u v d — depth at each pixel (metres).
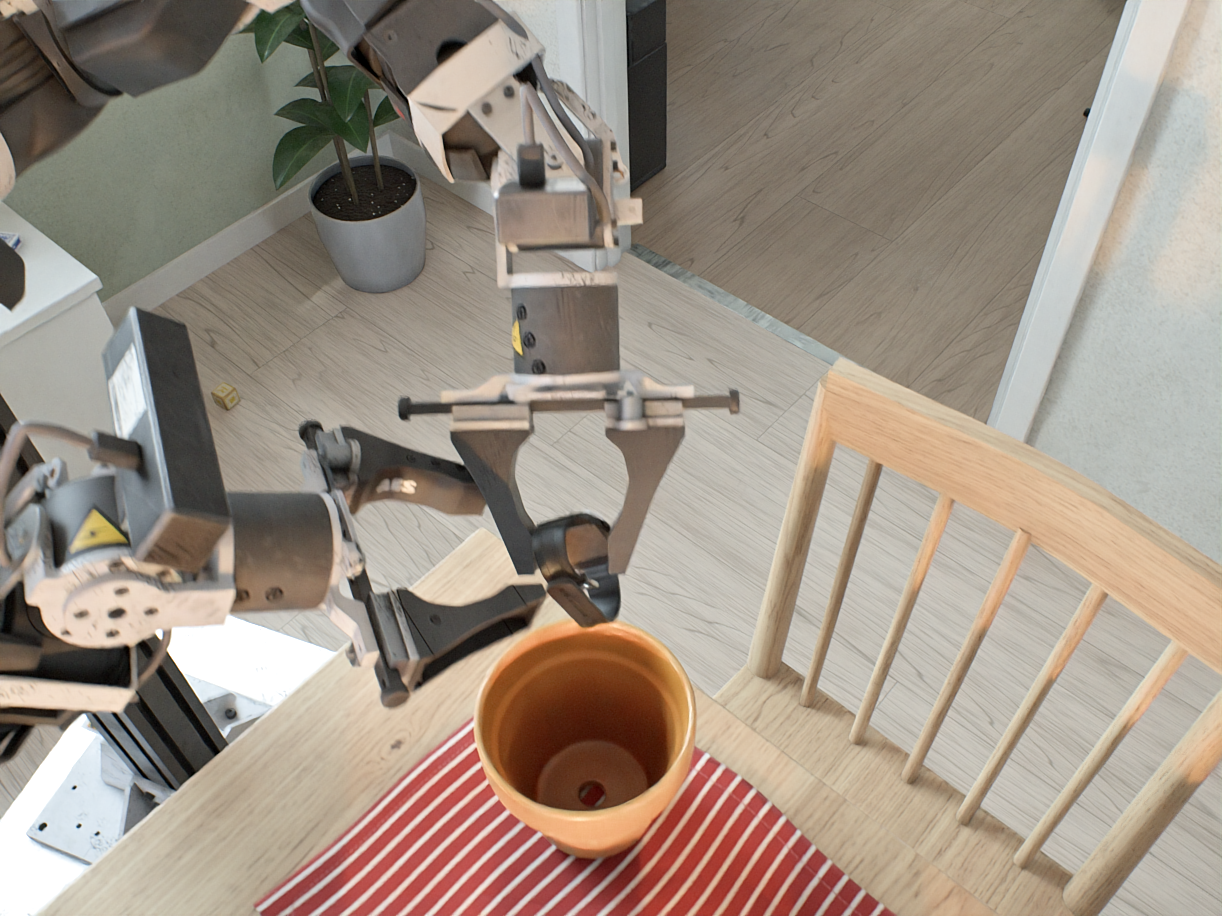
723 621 1.778
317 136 2.020
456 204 2.472
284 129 2.324
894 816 1.105
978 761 1.617
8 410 0.719
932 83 2.716
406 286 2.305
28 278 1.651
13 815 1.113
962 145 2.554
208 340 2.220
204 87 2.134
